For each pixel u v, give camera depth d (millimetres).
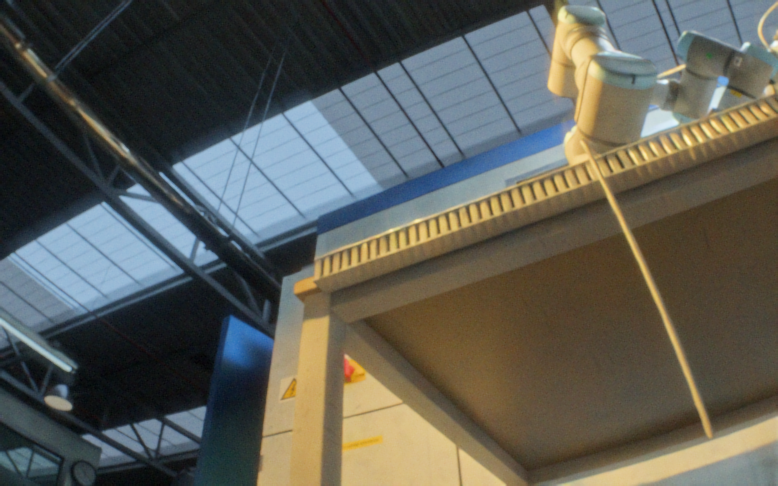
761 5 8735
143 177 3156
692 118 1009
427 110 10442
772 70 876
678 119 1029
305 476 609
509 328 881
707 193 654
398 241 752
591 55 796
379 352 856
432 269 745
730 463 1156
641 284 820
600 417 1087
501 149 3028
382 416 1710
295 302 2258
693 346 935
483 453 1091
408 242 742
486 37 9450
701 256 783
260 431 2377
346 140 10857
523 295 829
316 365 719
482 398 1018
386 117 10531
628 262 788
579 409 1060
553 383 992
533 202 684
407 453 1582
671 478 1204
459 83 10066
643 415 1093
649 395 1039
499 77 9985
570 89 1040
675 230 748
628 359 951
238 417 2329
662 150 647
